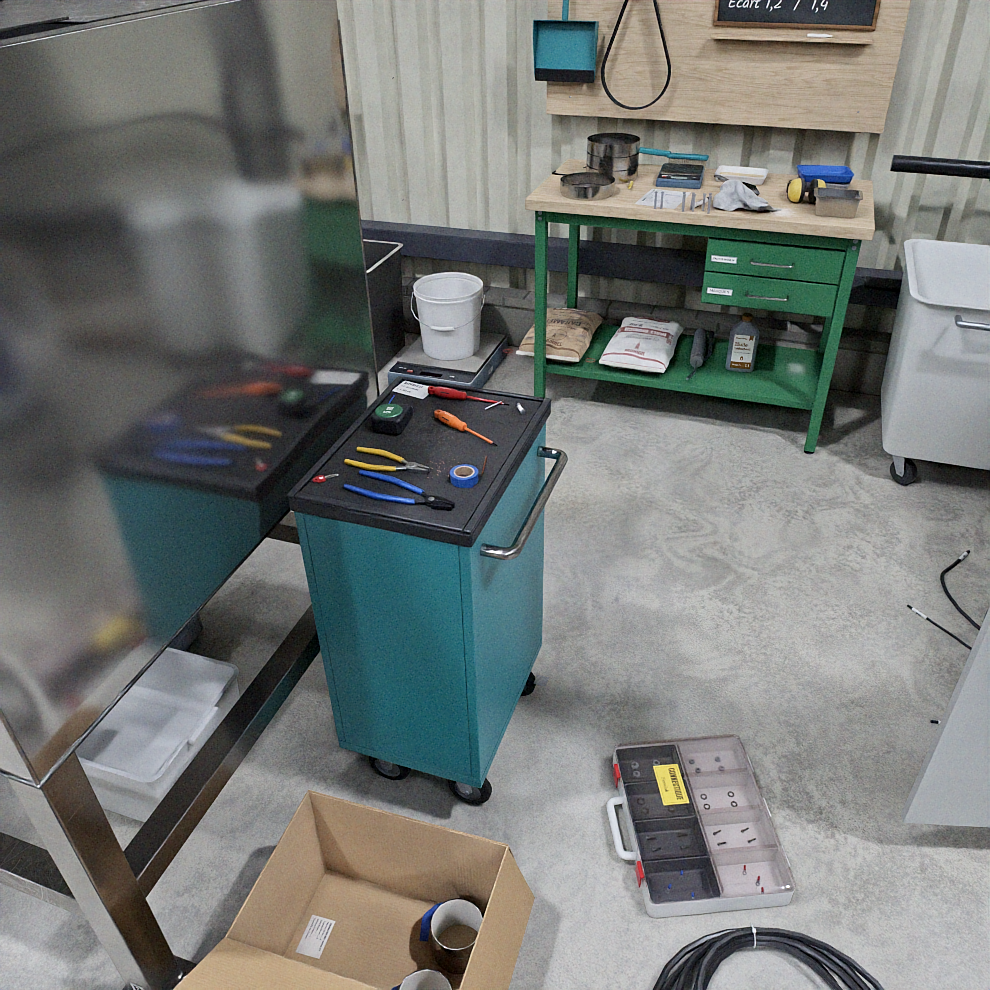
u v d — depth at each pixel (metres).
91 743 2.253
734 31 3.116
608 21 3.238
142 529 1.293
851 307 3.635
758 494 3.116
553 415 3.616
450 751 1.892
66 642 1.180
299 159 1.515
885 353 3.580
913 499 3.069
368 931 1.827
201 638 2.574
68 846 1.276
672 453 3.354
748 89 3.207
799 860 1.941
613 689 2.375
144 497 1.284
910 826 2.002
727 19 3.097
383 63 3.752
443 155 3.908
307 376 1.675
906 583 2.702
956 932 1.792
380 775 2.159
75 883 1.356
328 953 1.789
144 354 1.231
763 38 3.046
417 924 1.837
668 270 3.701
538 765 2.174
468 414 1.846
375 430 1.785
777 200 3.041
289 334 1.584
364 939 1.813
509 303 4.045
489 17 3.480
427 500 1.571
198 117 1.243
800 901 1.861
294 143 1.492
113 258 1.140
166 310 1.259
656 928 1.822
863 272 3.480
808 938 1.746
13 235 0.983
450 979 1.741
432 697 1.807
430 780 2.144
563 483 3.202
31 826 2.054
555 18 3.295
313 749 2.230
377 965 1.767
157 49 1.147
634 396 3.735
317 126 1.552
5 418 1.018
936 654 2.450
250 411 1.511
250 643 2.552
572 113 3.471
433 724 1.858
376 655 1.792
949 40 3.031
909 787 2.090
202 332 1.348
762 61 3.139
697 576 2.755
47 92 0.994
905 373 2.879
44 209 1.019
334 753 2.218
